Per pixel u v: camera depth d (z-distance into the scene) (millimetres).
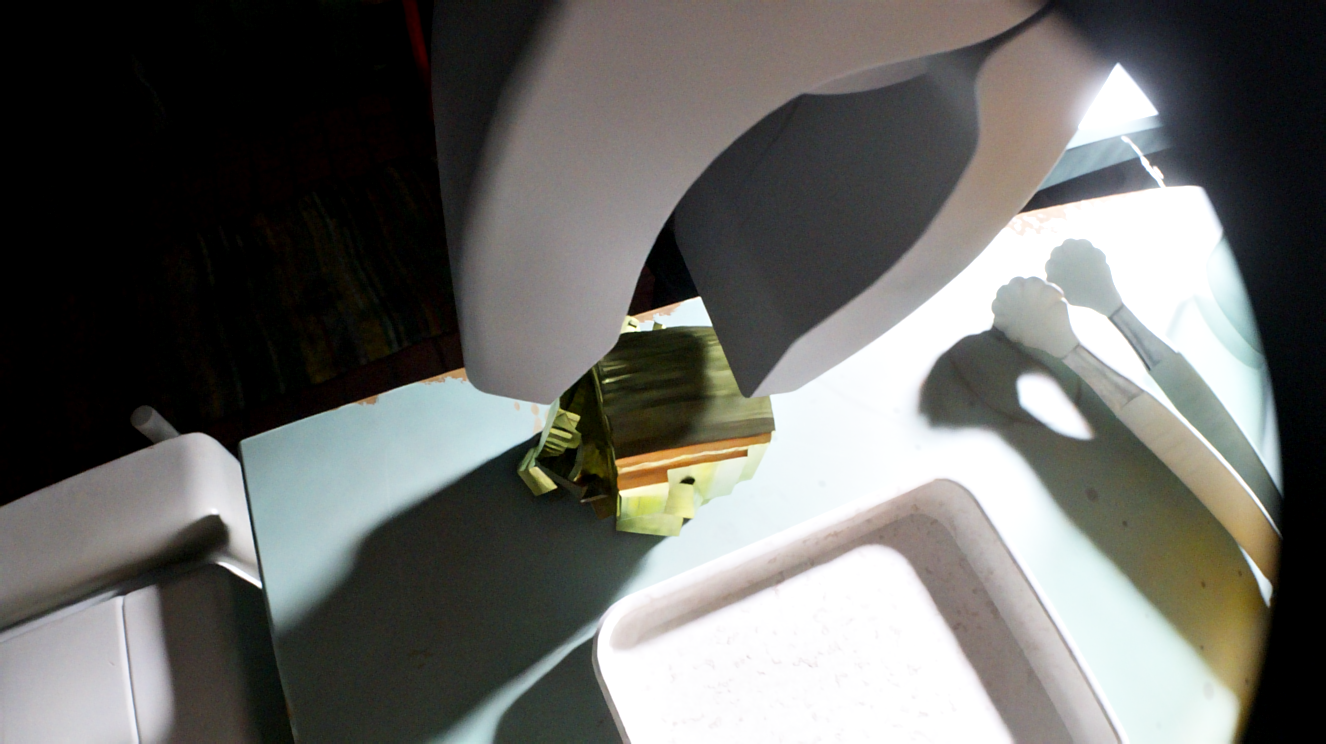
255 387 1191
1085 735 156
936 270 93
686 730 156
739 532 183
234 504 222
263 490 183
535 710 160
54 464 1104
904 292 98
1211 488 182
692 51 55
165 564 208
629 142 63
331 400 1195
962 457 198
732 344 135
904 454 197
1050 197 1580
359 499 183
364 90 1611
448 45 84
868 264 95
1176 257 253
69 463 1106
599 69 55
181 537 204
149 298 1286
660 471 146
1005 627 170
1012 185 77
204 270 1322
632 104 59
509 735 158
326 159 1496
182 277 1312
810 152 105
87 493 205
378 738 156
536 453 184
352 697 160
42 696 172
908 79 79
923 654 166
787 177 111
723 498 188
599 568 177
